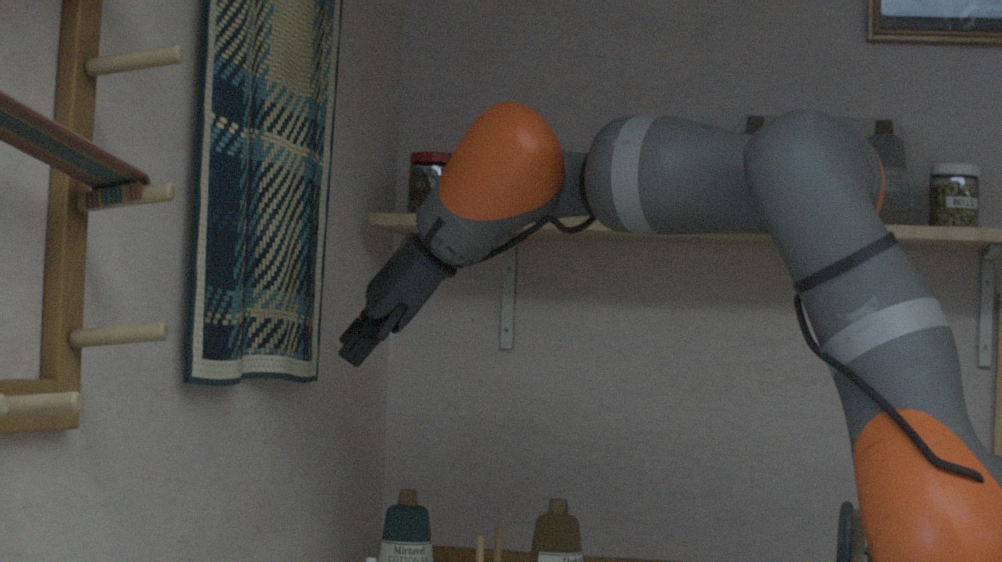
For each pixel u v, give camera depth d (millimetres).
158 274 1820
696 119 2606
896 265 1641
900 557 1516
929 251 2509
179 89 1856
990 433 2472
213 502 1993
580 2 2660
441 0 2716
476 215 1925
